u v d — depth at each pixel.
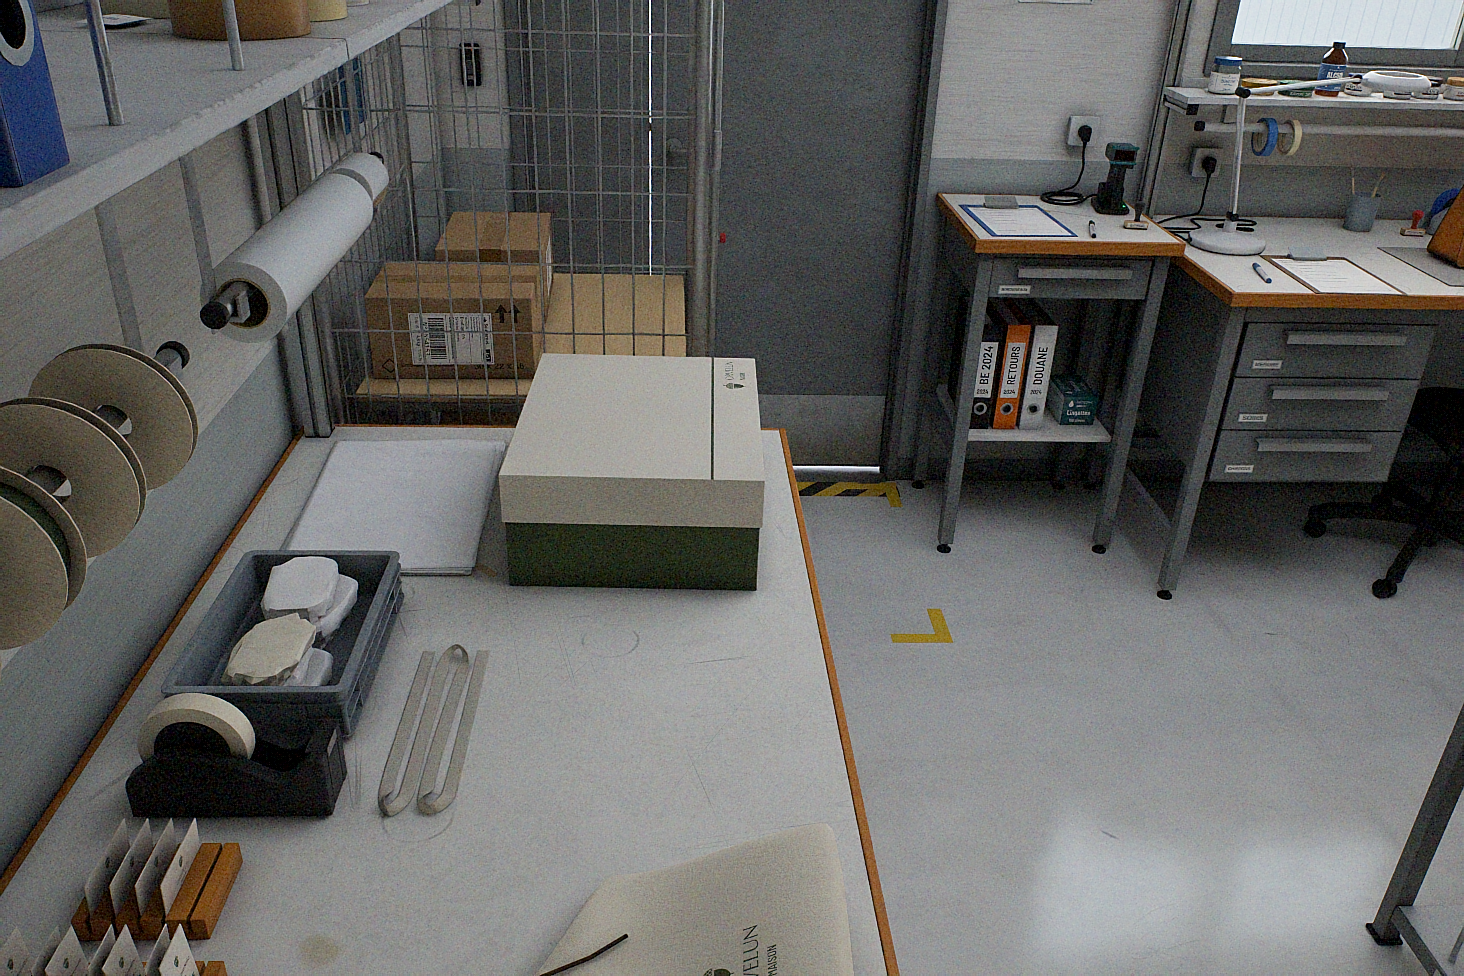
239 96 0.721
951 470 3.311
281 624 1.354
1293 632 3.125
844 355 3.713
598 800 1.230
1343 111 3.349
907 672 2.915
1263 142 3.382
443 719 1.338
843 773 1.279
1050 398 3.489
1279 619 3.179
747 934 0.955
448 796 1.222
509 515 1.538
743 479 1.518
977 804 2.503
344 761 1.240
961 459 3.296
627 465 1.544
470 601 1.557
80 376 0.892
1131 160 3.156
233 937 1.059
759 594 1.594
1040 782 2.571
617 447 1.591
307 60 0.857
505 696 1.380
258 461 1.826
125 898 1.061
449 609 1.539
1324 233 3.322
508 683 1.403
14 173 0.496
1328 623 3.169
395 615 1.502
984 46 3.223
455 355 2.066
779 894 0.977
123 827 1.100
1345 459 3.074
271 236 1.262
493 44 3.166
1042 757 2.645
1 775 1.123
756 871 1.022
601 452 1.576
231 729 1.163
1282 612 3.211
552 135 3.353
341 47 0.946
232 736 1.167
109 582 1.339
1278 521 3.678
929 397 3.610
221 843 1.160
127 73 0.772
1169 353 3.294
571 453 1.570
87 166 0.537
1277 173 3.426
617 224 3.483
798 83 3.315
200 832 1.173
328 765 1.184
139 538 1.414
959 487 3.338
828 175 3.442
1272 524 3.659
